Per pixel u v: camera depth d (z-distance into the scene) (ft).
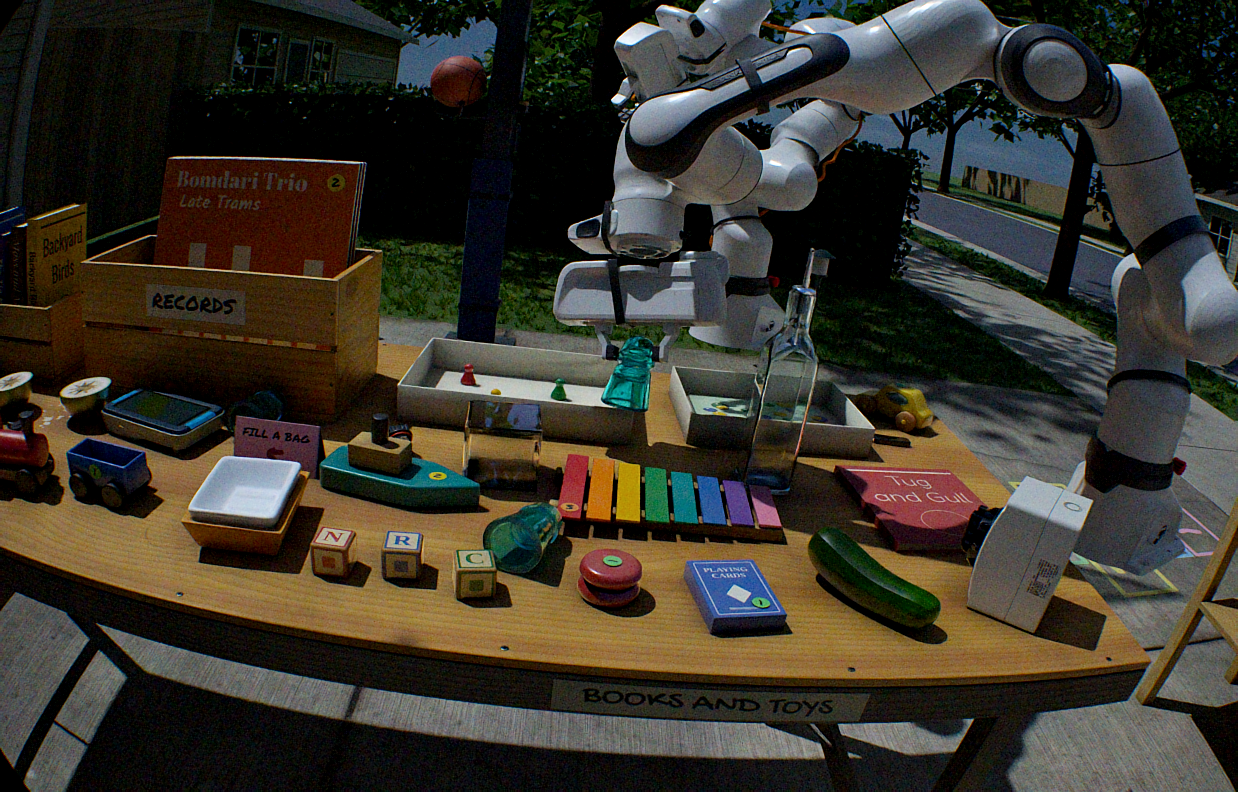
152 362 2.956
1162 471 2.614
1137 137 2.228
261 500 2.309
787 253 20.827
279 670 1.938
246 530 2.066
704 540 2.642
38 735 3.255
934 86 2.472
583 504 2.666
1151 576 7.350
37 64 10.321
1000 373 14.326
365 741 4.286
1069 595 2.505
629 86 3.517
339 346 3.025
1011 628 2.290
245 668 4.640
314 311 2.919
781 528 2.681
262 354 2.971
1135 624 6.413
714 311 2.897
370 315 3.437
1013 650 2.173
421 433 3.136
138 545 2.040
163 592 1.870
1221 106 19.395
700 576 2.315
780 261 20.696
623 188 3.013
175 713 4.027
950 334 17.185
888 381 12.956
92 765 3.275
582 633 2.075
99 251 15.073
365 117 18.965
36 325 2.818
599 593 2.188
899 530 2.790
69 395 2.595
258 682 4.547
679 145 2.584
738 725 4.944
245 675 4.575
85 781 3.115
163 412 2.700
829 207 20.282
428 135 19.255
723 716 2.035
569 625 2.101
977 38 2.313
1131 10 20.265
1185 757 4.426
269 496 2.325
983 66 2.420
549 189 19.948
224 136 18.707
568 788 4.223
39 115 11.965
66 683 3.847
